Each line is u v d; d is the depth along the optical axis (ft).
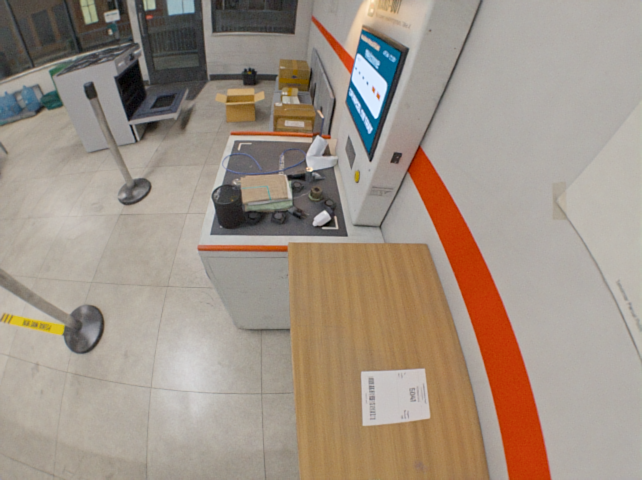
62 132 7.197
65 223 4.729
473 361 1.130
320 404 0.992
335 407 0.991
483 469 0.818
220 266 2.259
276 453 3.039
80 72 4.382
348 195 2.569
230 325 4.174
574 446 0.466
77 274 4.070
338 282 1.383
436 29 1.002
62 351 3.112
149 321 3.910
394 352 1.180
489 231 1.088
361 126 2.037
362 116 2.000
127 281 4.260
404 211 2.002
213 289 4.522
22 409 2.205
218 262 2.198
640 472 0.221
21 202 4.804
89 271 4.181
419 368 1.140
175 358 3.640
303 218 2.402
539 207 0.790
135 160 6.447
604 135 0.471
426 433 0.941
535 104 0.733
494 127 0.993
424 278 1.478
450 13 0.915
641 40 0.253
